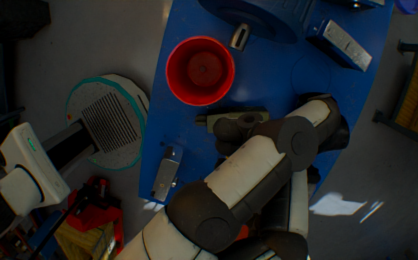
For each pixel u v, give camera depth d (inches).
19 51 42.91
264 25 7.56
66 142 33.14
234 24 9.79
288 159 2.62
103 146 41.41
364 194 52.71
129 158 41.88
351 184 51.27
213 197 2.43
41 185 17.18
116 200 60.37
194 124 15.80
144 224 67.11
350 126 14.34
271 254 2.19
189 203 2.39
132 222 67.65
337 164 48.71
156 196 15.50
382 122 37.91
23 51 42.90
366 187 51.37
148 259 2.04
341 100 13.55
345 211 56.52
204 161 17.15
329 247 66.72
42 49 42.52
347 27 11.05
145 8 37.39
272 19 6.71
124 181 58.62
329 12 10.86
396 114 33.07
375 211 56.20
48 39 41.17
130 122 38.11
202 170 17.57
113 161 42.85
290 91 13.88
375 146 44.88
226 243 2.27
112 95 36.06
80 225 42.07
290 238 2.37
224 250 2.54
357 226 60.21
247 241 2.61
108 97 36.26
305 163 2.71
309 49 12.36
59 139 31.53
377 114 40.38
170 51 13.58
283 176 2.59
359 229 61.11
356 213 56.84
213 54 13.12
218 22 12.40
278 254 2.24
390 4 9.09
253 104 14.63
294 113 3.14
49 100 49.46
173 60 10.74
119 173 57.45
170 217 2.48
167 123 15.99
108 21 38.96
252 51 13.02
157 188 15.10
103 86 35.43
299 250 2.20
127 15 38.23
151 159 17.66
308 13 6.84
